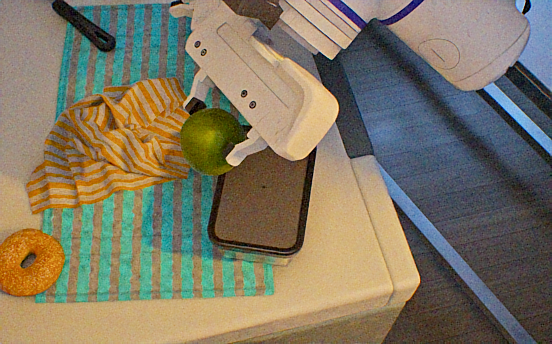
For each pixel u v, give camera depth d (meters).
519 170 1.984
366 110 2.072
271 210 0.858
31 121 1.008
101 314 0.878
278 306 0.885
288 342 0.999
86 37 1.073
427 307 1.798
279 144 0.684
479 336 1.764
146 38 1.073
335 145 0.994
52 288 0.889
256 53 0.732
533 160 1.999
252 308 0.883
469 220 1.911
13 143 0.991
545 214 1.921
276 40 1.079
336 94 1.034
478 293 1.672
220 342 0.913
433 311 1.793
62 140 0.972
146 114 0.990
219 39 0.763
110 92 1.025
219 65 0.753
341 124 1.010
